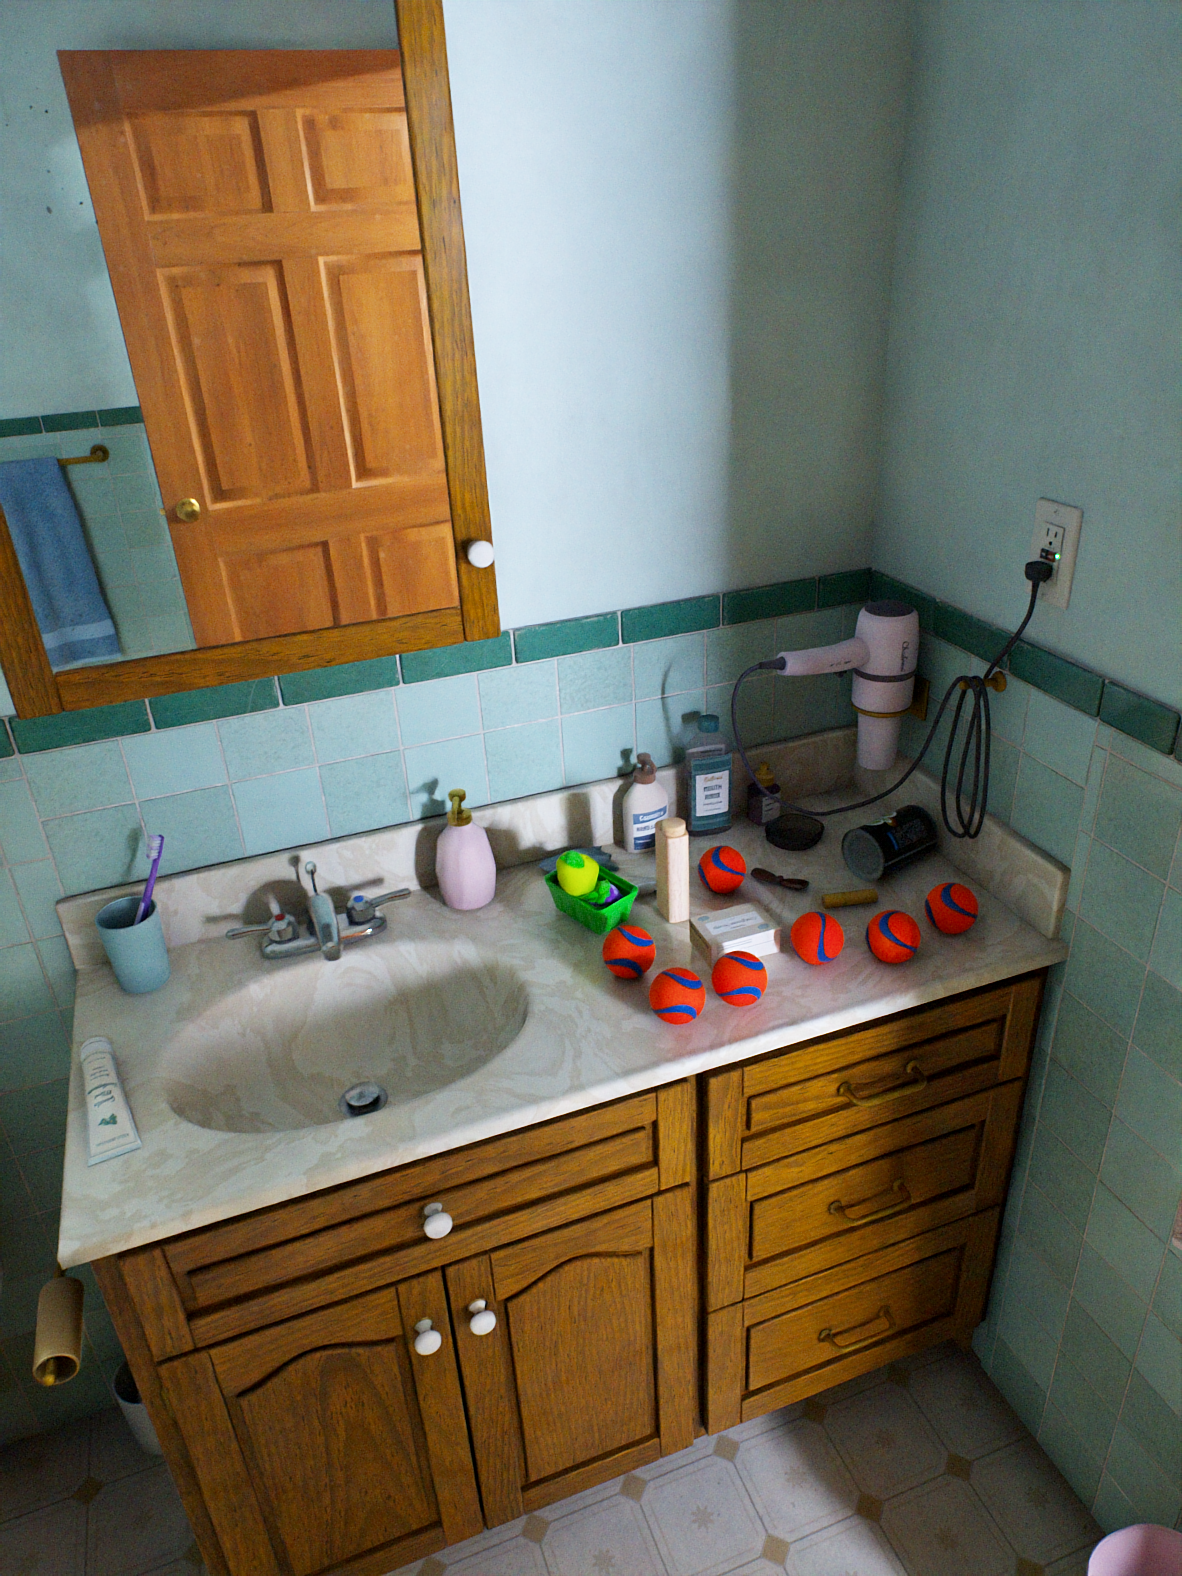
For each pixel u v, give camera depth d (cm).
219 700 135.1
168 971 139.9
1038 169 117.2
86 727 131.0
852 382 147.6
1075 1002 138.0
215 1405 120.9
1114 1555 132.6
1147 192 105.4
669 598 152.0
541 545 142.2
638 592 150.0
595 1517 161.1
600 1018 129.6
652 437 141.2
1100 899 130.0
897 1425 170.7
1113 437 115.1
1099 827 127.7
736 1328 148.8
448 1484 141.5
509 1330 133.5
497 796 155.2
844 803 171.0
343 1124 116.8
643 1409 149.7
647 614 150.6
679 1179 131.6
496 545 140.1
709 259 134.0
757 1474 165.3
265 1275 115.5
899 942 132.2
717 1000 131.4
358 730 143.7
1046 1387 161.9
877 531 158.2
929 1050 137.9
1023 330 123.9
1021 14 115.2
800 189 134.2
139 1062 127.0
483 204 122.7
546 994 134.0
